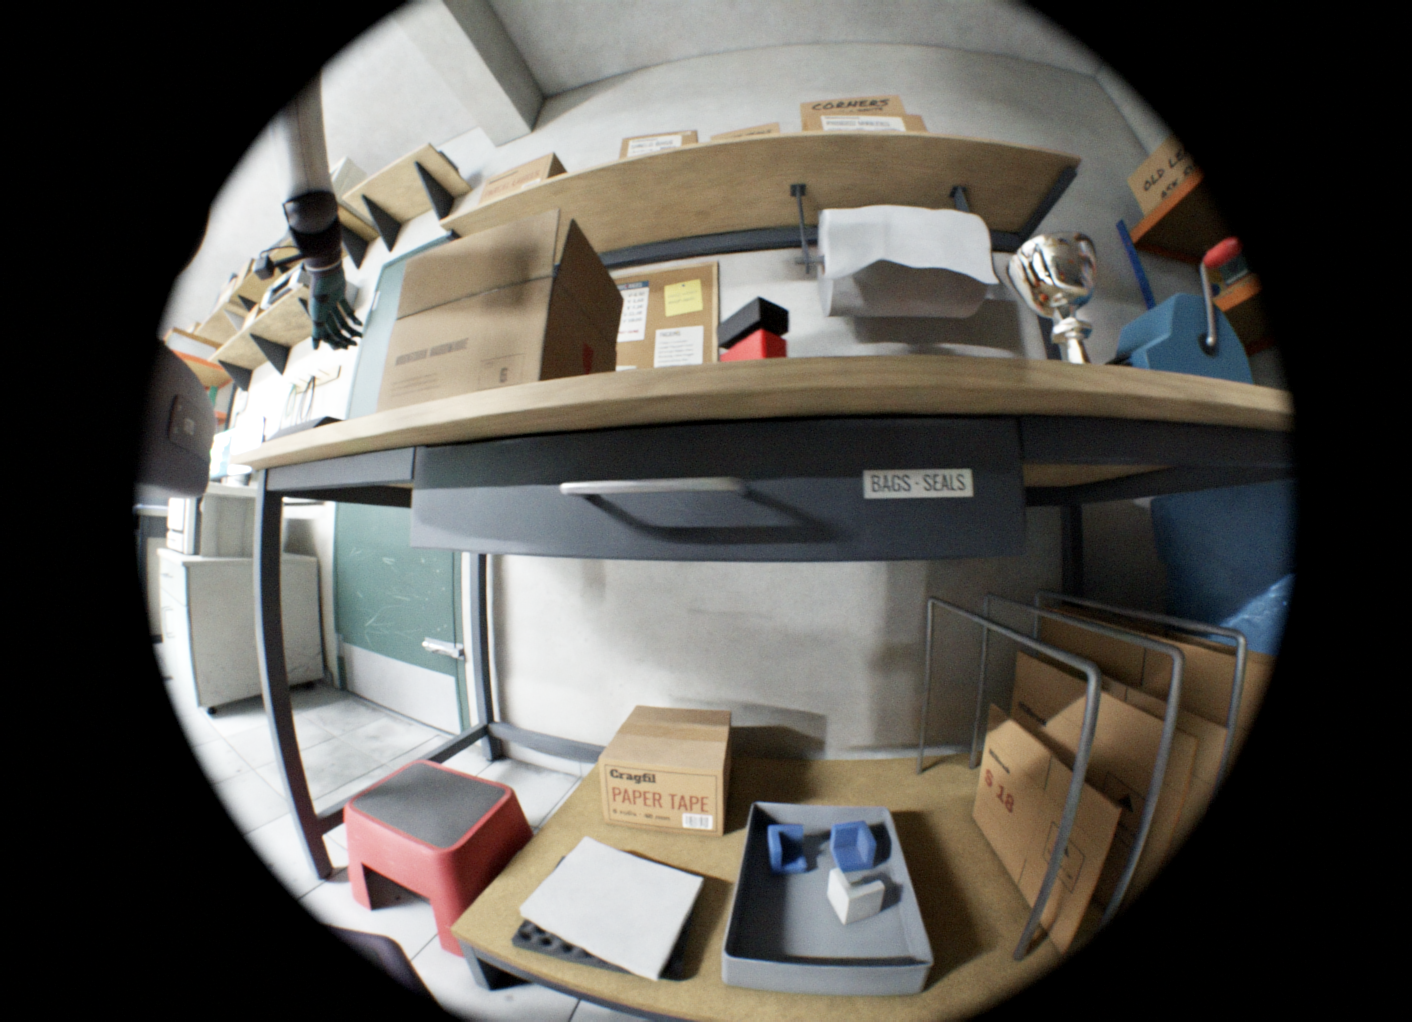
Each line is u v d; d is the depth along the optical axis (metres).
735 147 0.689
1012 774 0.449
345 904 0.335
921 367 0.225
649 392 0.254
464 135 1.378
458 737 0.841
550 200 0.810
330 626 1.187
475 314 0.377
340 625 1.170
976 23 0.818
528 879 0.423
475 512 0.334
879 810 0.544
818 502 0.282
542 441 0.328
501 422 0.297
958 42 0.929
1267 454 0.197
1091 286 0.305
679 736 0.698
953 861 0.437
